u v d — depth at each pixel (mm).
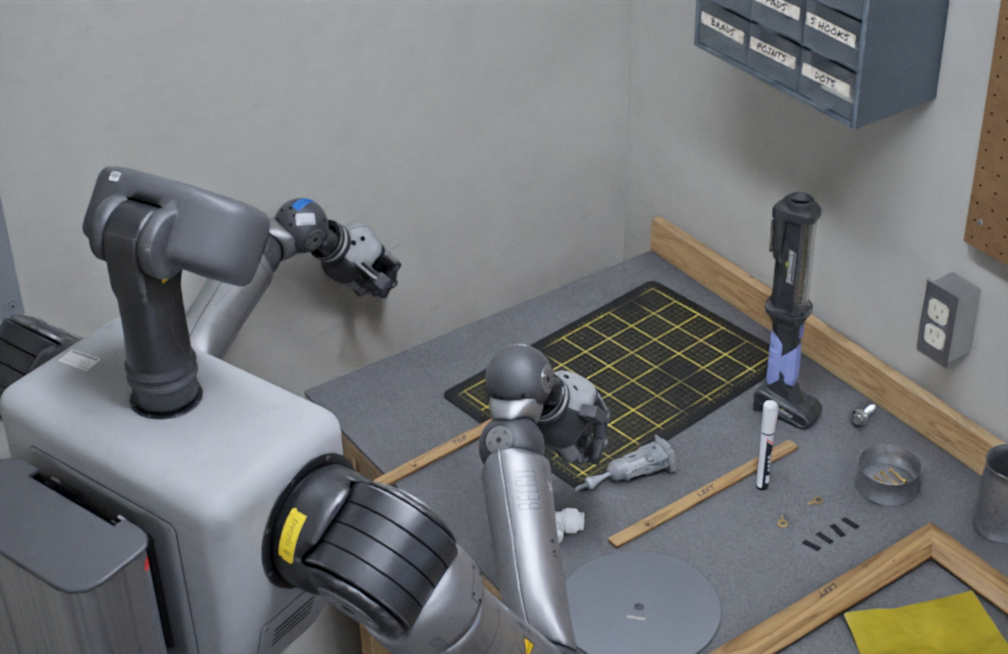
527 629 1542
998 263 2022
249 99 2160
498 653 1480
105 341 1519
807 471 2147
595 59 2510
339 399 2295
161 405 1412
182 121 2112
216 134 2154
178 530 1355
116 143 2067
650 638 1887
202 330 2003
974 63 1943
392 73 2286
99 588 1293
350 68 2237
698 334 2418
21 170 2000
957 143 2013
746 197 2420
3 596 1364
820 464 2159
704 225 2534
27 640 1378
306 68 2193
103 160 2067
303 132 2240
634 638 1887
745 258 2473
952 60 1972
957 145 2014
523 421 1761
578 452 1942
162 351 1384
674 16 2418
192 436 1395
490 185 2501
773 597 1946
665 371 2339
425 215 2449
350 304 2441
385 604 1331
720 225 2499
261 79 2157
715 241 2524
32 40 1927
